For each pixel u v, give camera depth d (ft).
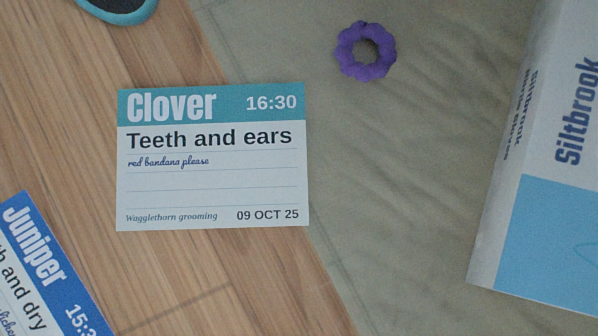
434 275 1.195
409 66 1.262
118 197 1.242
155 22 1.301
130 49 1.294
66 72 1.291
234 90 1.263
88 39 1.301
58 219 1.243
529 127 1.049
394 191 1.223
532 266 0.998
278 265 1.213
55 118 1.276
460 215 1.211
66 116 1.276
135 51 1.293
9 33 1.309
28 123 1.277
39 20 1.311
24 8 1.317
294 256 1.215
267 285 1.208
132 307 1.211
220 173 1.239
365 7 1.285
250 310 1.202
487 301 1.184
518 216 1.011
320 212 1.222
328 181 1.231
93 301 1.211
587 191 1.014
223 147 1.247
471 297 1.186
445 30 1.271
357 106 1.253
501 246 1.010
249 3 1.296
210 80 1.277
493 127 1.236
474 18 1.273
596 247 0.999
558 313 1.176
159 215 1.233
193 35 1.294
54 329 1.205
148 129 1.260
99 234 1.235
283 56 1.275
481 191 1.217
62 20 1.309
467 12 1.276
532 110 1.062
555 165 1.022
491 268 1.031
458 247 1.202
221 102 1.261
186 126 1.257
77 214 1.243
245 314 1.201
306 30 1.282
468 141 1.234
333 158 1.238
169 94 1.269
